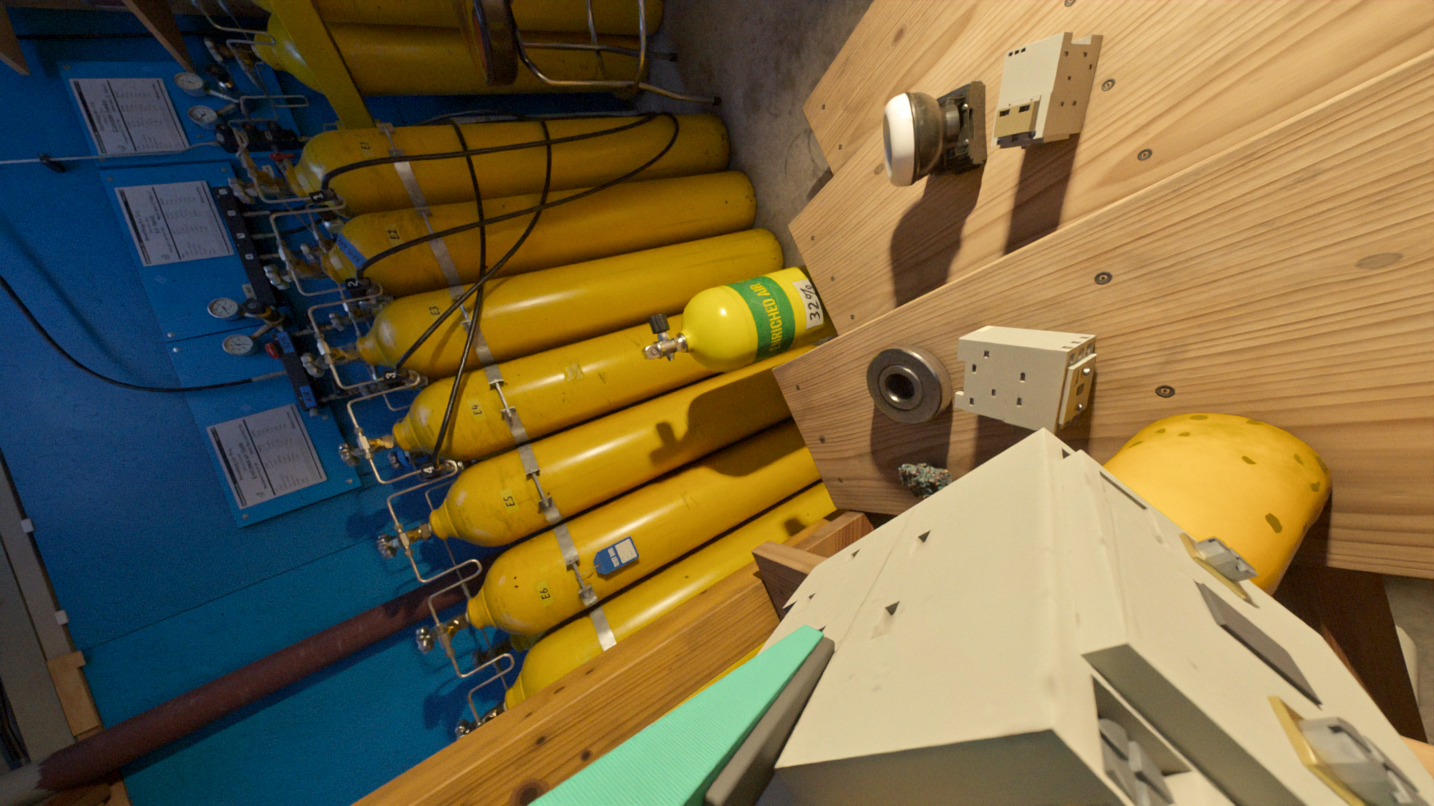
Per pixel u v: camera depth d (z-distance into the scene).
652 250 1.259
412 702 1.246
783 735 0.052
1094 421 0.333
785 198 1.311
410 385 0.948
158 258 1.227
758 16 1.143
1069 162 0.419
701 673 0.581
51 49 1.251
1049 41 0.347
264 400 1.250
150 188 1.253
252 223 1.324
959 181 0.512
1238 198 0.234
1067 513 0.056
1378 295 0.208
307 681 1.173
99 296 1.179
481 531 0.935
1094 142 0.398
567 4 1.336
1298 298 0.229
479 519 0.926
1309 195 0.214
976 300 0.378
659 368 1.165
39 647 1.013
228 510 1.186
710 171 1.471
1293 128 0.211
